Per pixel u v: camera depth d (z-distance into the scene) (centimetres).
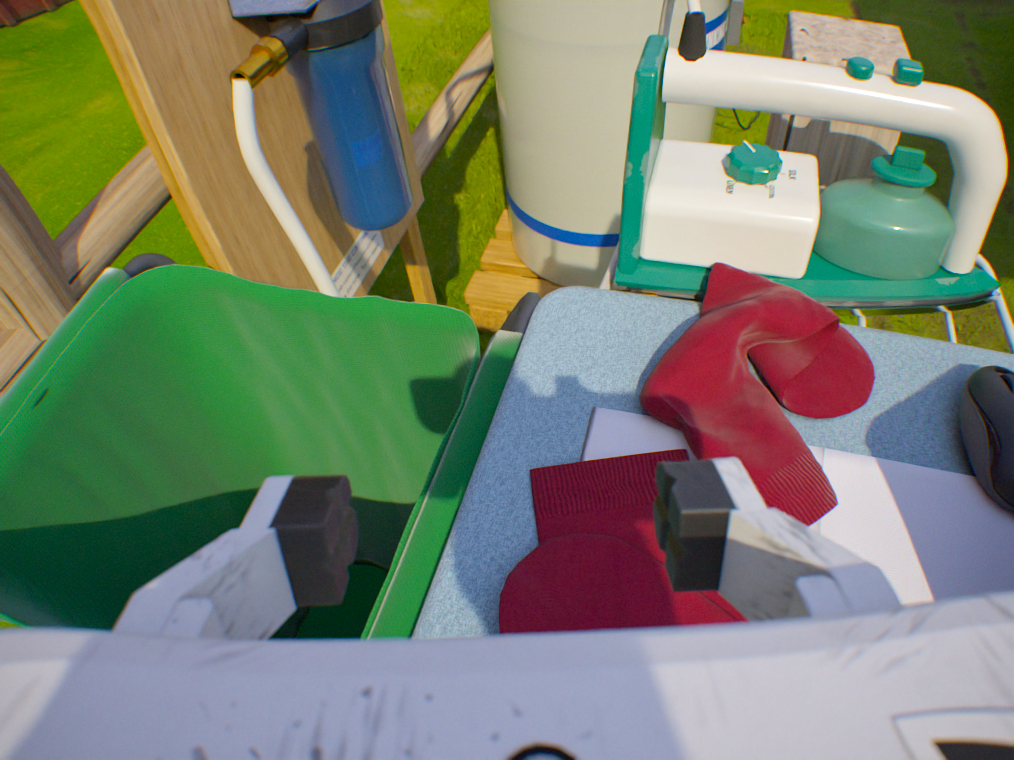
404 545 41.5
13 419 50.3
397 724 6.3
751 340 37.4
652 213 41.5
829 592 8.6
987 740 5.7
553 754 6.0
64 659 6.9
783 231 39.7
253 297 61.8
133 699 6.5
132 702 6.4
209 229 71.0
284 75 77.9
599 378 38.7
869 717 6.0
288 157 82.0
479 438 45.2
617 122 118.2
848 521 31.4
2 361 61.3
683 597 29.3
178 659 7.0
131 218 75.5
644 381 38.3
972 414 32.6
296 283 88.6
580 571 30.5
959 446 33.6
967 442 32.3
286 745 6.1
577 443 35.9
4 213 56.9
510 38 116.0
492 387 48.0
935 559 29.6
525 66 117.2
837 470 33.2
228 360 70.9
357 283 104.8
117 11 51.9
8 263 58.8
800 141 47.3
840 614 7.5
